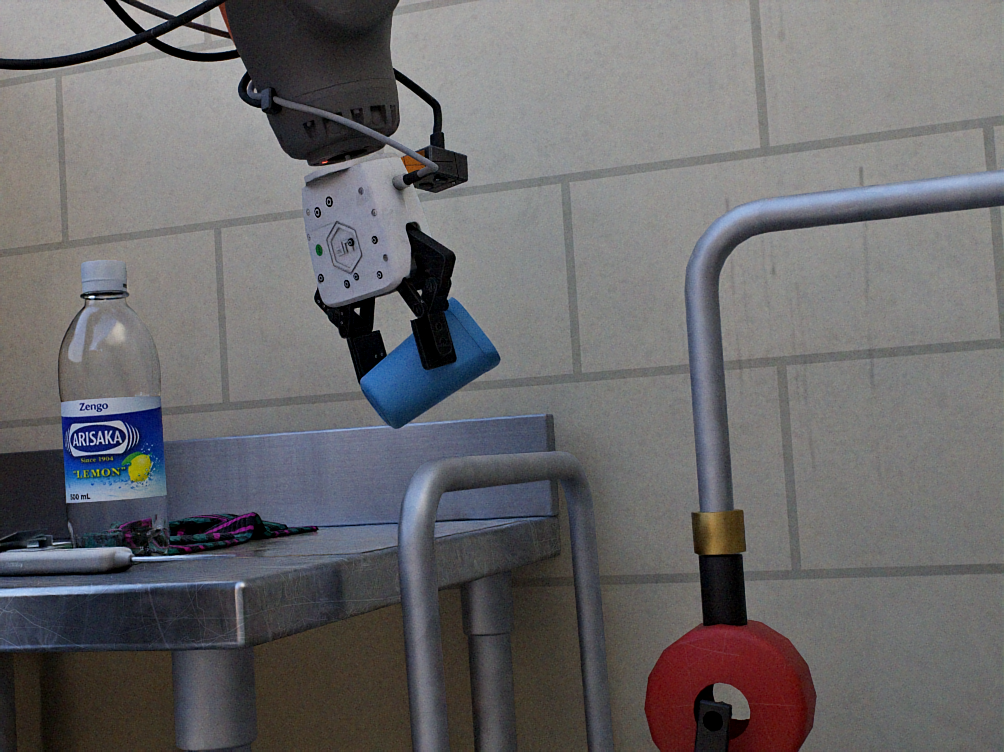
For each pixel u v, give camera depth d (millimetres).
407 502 913
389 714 1418
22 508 1517
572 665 1354
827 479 1277
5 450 1595
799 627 1281
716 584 963
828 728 1269
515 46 1398
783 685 929
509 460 1074
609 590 1344
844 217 950
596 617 1261
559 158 1378
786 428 1292
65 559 900
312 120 1012
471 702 1388
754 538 1298
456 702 1394
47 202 1587
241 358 1493
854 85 1282
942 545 1241
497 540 1160
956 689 1232
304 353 1467
